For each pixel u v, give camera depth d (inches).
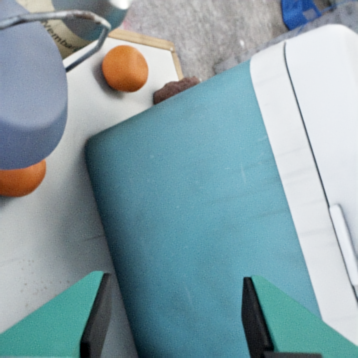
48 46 12.16
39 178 19.11
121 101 27.66
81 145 24.17
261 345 3.93
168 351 22.36
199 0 120.12
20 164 11.46
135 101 28.73
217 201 20.25
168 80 32.28
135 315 23.20
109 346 22.20
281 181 18.69
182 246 21.40
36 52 11.70
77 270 21.88
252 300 4.54
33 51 11.62
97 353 4.21
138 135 22.11
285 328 4.01
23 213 20.37
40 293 20.00
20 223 20.12
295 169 18.31
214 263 20.62
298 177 18.28
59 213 21.91
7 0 11.50
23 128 10.94
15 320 18.78
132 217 22.72
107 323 4.82
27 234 20.25
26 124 10.99
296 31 106.36
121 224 23.12
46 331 3.85
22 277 19.53
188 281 21.41
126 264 23.19
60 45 17.66
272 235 19.10
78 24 16.80
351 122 17.24
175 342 22.10
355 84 17.39
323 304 18.23
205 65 113.53
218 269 20.54
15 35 11.29
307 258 18.39
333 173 17.65
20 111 10.91
